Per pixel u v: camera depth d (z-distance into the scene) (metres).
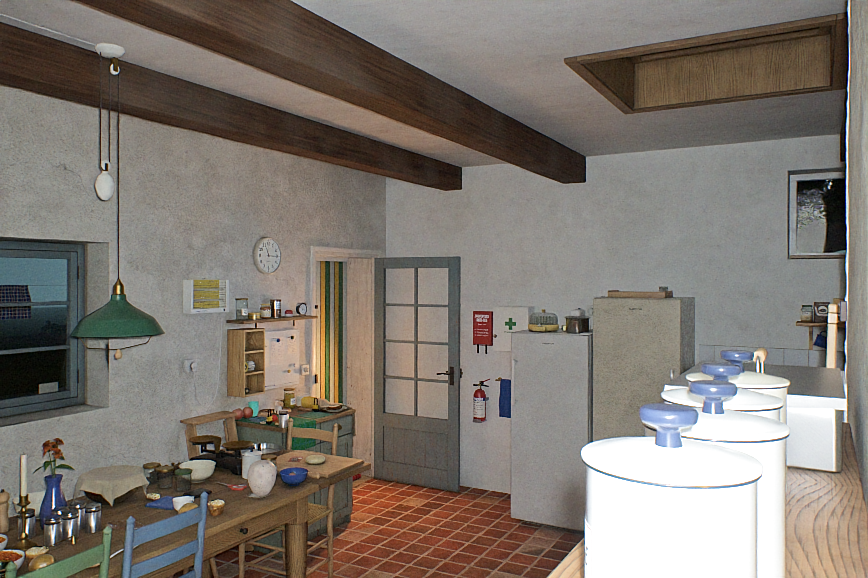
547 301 5.797
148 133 4.268
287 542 3.640
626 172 5.472
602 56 3.040
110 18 2.676
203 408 4.655
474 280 6.131
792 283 4.899
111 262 4.047
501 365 6.004
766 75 3.662
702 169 5.194
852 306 1.285
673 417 0.435
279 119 4.103
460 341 6.202
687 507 0.401
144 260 4.244
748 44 3.665
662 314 4.690
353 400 6.574
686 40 2.866
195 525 3.045
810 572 0.580
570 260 5.698
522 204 5.906
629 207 5.461
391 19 2.675
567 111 4.125
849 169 1.457
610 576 0.426
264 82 3.537
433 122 3.508
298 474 3.719
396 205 6.535
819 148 4.816
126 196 4.134
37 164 3.666
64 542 2.847
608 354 4.871
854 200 1.241
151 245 4.290
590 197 5.616
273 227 5.242
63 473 3.797
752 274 5.026
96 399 4.094
